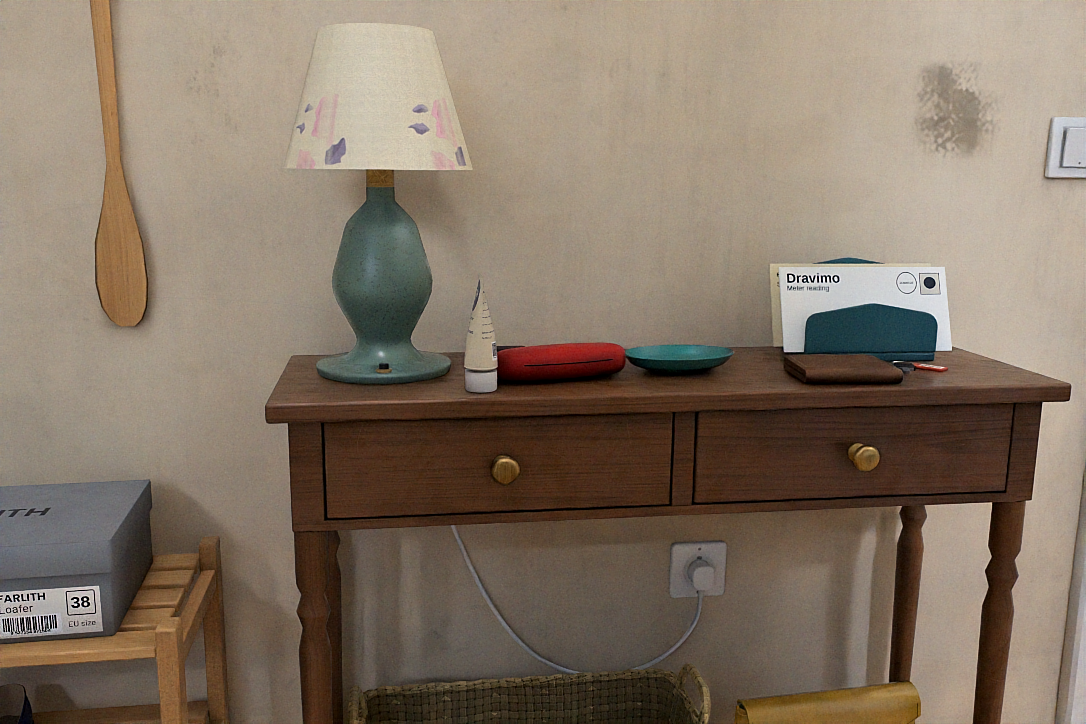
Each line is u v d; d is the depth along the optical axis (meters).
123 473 1.278
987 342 1.418
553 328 1.322
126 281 1.223
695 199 1.316
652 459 1.089
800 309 1.245
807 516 1.431
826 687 1.492
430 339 1.301
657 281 1.330
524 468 1.069
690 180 1.310
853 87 1.317
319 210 1.249
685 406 1.063
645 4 1.257
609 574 1.405
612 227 1.307
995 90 1.346
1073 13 1.341
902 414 1.121
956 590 1.491
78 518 1.097
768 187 1.327
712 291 1.344
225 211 1.233
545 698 1.363
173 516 1.299
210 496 1.300
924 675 1.512
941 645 1.506
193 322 1.254
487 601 1.365
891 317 1.232
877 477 1.132
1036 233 1.396
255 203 1.236
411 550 1.355
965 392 1.107
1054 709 1.558
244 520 1.313
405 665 1.387
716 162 1.310
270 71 1.208
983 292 1.402
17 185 1.193
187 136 1.209
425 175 1.259
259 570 1.330
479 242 1.286
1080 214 1.400
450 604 1.379
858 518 1.444
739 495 1.112
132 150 1.204
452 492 1.063
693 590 1.419
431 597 1.373
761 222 1.335
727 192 1.320
